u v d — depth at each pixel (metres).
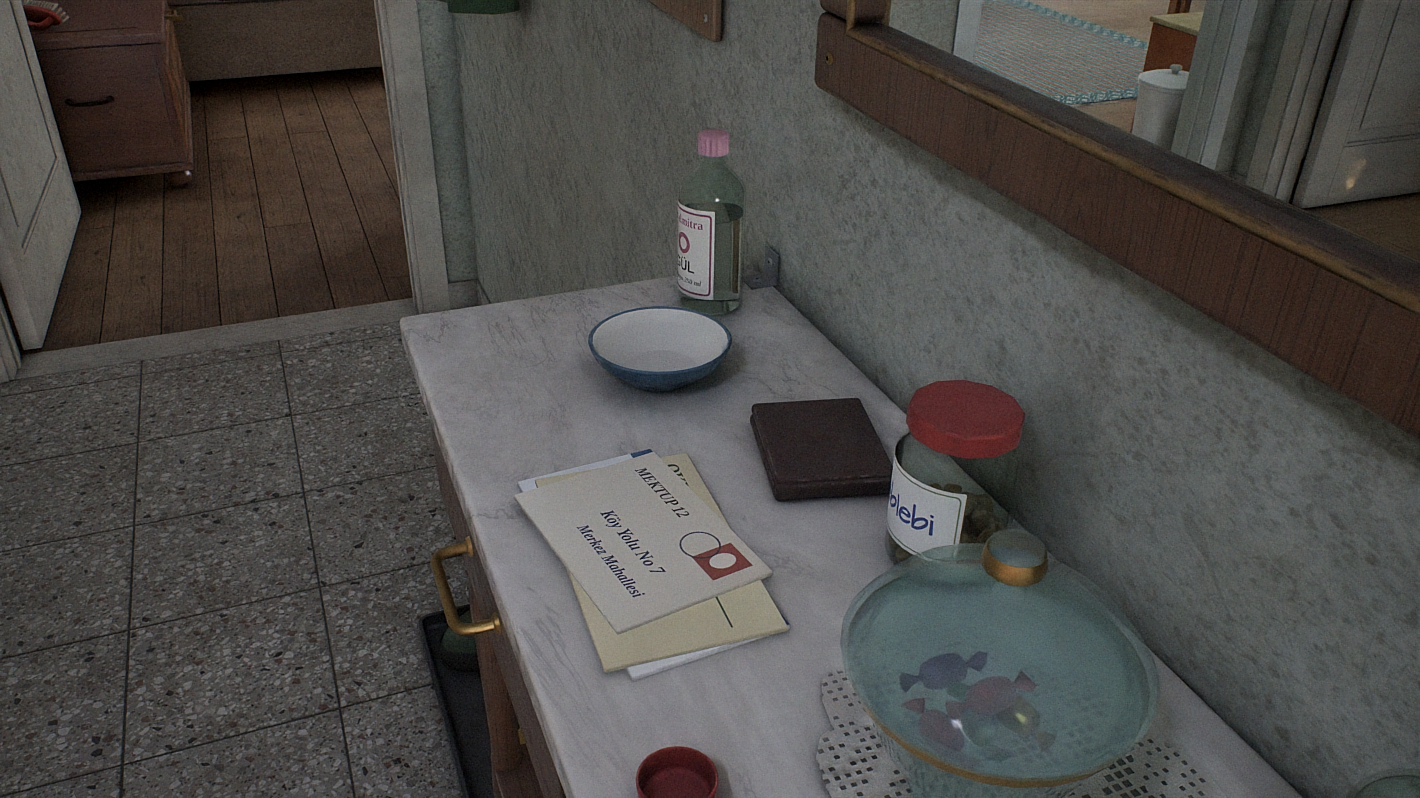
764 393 0.933
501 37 2.082
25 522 2.088
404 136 2.587
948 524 0.695
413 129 2.587
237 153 3.848
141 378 2.547
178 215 3.368
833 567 0.742
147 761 1.621
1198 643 0.652
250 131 4.053
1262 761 0.610
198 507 2.138
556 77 1.766
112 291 2.922
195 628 1.857
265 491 2.186
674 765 0.591
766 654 0.672
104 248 3.151
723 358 0.923
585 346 0.997
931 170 0.823
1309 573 0.568
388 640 1.842
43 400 2.456
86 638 1.832
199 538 2.059
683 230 1.016
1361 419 0.524
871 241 0.925
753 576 0.719
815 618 0.700
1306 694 0.584
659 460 0.829
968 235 0.794
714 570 0.723
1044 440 0.754
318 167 3.751
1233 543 0.612
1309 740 0.588
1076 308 0.699
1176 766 0.602
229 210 3.409
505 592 0.715
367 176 3.685
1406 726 0.531
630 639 0.671
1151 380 0.649
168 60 3.459
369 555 2.027
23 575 1.960
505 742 1.274
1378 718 0.545
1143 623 0.694
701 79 1.206
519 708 0.801
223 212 3.394
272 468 2.253
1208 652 0.645
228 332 2.739
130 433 2.352
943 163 0.806
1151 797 0.588
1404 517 0.512
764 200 1.110
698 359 0.963
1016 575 0.493
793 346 1.005
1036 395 0.753
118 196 3.490
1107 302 0.671
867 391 0.940
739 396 0.928
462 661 1.767
